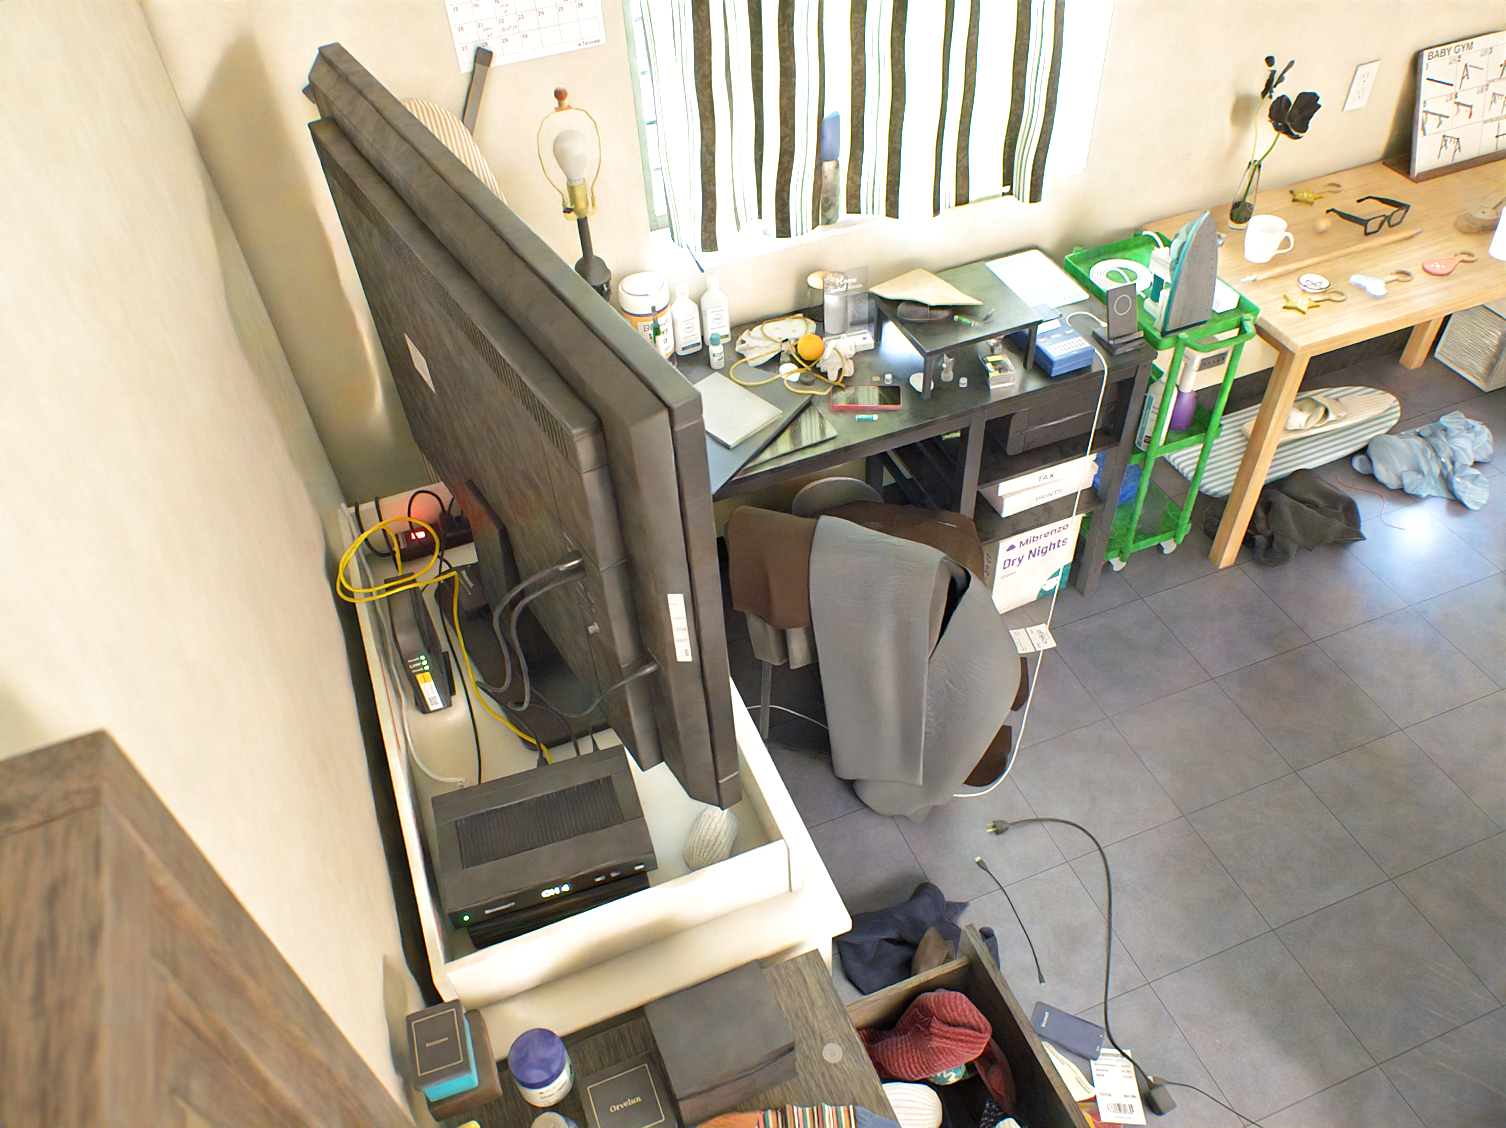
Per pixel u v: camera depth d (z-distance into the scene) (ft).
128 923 1.384
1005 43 8.152
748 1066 4.250
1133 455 9.014
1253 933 7.797
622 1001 4.881
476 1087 3.956
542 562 4.930
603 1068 4.591
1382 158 10.117
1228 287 8.643
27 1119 1.167
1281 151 9.628
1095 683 9.340
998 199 8.897
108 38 4.752
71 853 1.384
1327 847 8.208
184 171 5.706
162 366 3.793
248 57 6.357
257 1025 1.833
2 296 2.451
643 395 3.446
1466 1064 7.131
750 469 7.529
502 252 4.085
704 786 4.842
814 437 7.679
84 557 2.442
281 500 5.439
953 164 8.596
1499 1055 7.157
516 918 4.938
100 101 4.168
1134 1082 7.127
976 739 7.796
